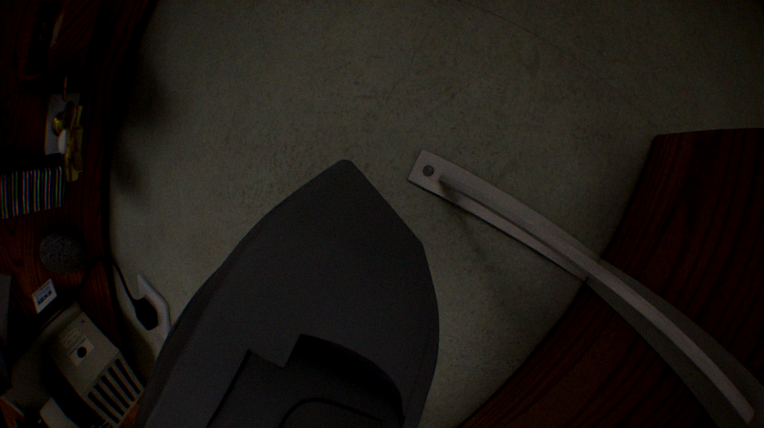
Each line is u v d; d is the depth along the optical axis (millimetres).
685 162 76
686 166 75
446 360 190
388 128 153
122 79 191
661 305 74
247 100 166
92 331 209
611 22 90
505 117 136
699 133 62
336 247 69
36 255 122
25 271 101
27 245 102
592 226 140
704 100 76
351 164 98
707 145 56
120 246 272
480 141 144
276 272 53
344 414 55
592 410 88
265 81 159
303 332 56
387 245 91
